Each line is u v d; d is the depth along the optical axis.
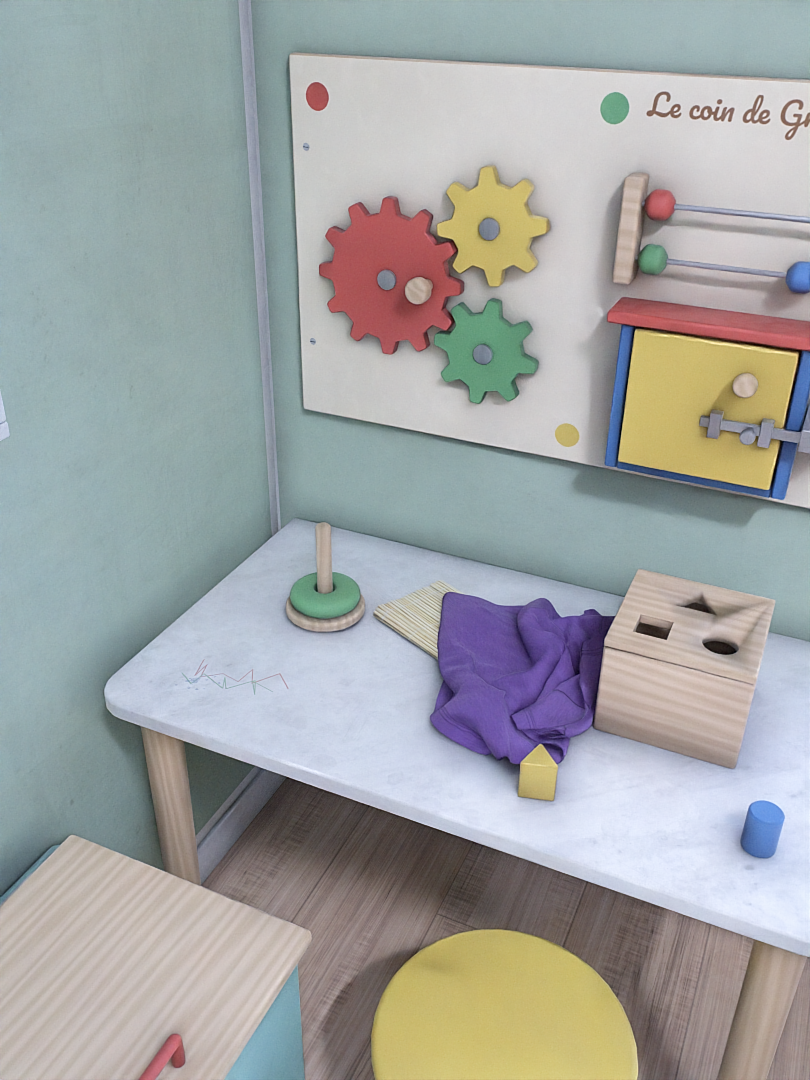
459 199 1.126
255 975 0.972
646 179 1.033
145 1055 0.900
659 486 1.217
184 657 1.179
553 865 0.934
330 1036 1.304
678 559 1.251
